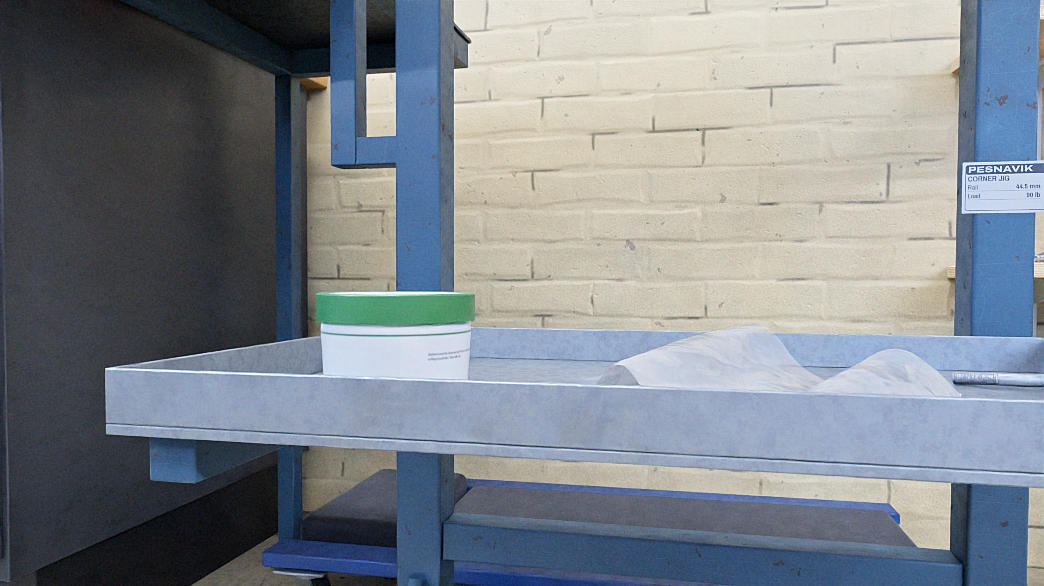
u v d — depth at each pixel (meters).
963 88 0.693
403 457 0.791
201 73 1.156
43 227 0.879
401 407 0.364
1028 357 0.630
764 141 1.313
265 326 1.334
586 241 1.387
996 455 0.307
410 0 0.774
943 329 1.258
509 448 0.353
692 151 1.340
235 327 1.247
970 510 0.672
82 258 0.935
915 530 1.277
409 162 0.780
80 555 0.949
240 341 1.261
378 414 0.367
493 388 0.353
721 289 1.336
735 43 1.319
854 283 1.287
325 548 1.048
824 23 1.285
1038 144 1.213
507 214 1.419
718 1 1.323
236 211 1.247
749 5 1.312
